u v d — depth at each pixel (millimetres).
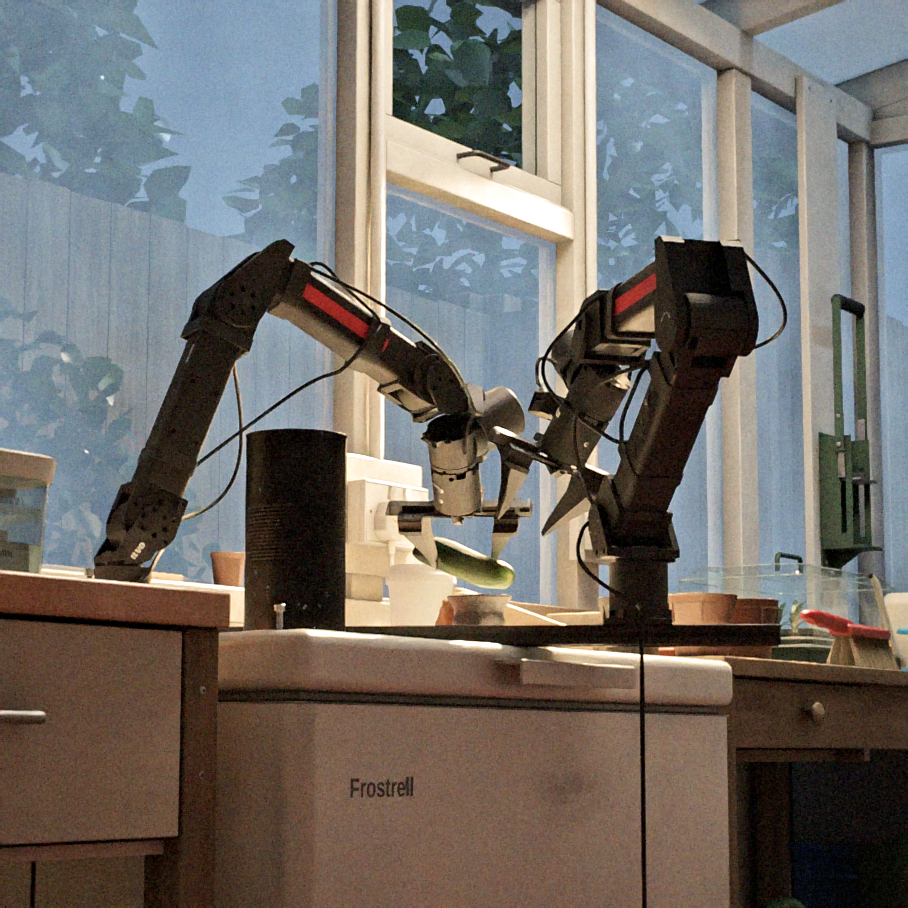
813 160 4143
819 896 3769
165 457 2258
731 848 2627
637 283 2150
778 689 2777
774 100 4150
